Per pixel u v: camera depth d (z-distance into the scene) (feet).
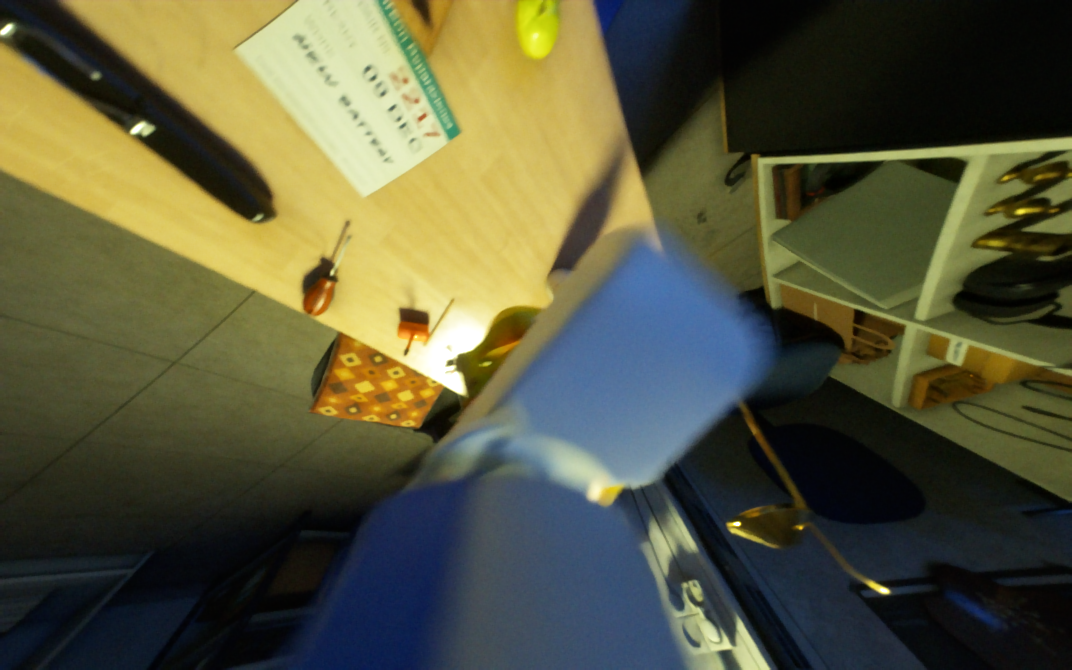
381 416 3.077
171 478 5.431
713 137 3.441
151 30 0.907
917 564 4.105
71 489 5.184
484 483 0.168
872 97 2.306
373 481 6.797
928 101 2.135
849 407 5.100
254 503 6.344
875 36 2.157
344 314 1.427
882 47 2.157
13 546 5.713
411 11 0.839
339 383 2.699
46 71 0.888
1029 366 3.000
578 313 0.195
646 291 0.193
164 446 4.965
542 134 1.105
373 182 1.112
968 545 4.034
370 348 2.545
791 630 4.300
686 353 0.211
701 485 5.533
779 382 4.391
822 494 4.017
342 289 1.347
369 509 7.543
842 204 3.532
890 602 4.063
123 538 6.158
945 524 4.161
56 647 5.715
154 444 4.907
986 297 2.760
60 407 4.293
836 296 3.581
